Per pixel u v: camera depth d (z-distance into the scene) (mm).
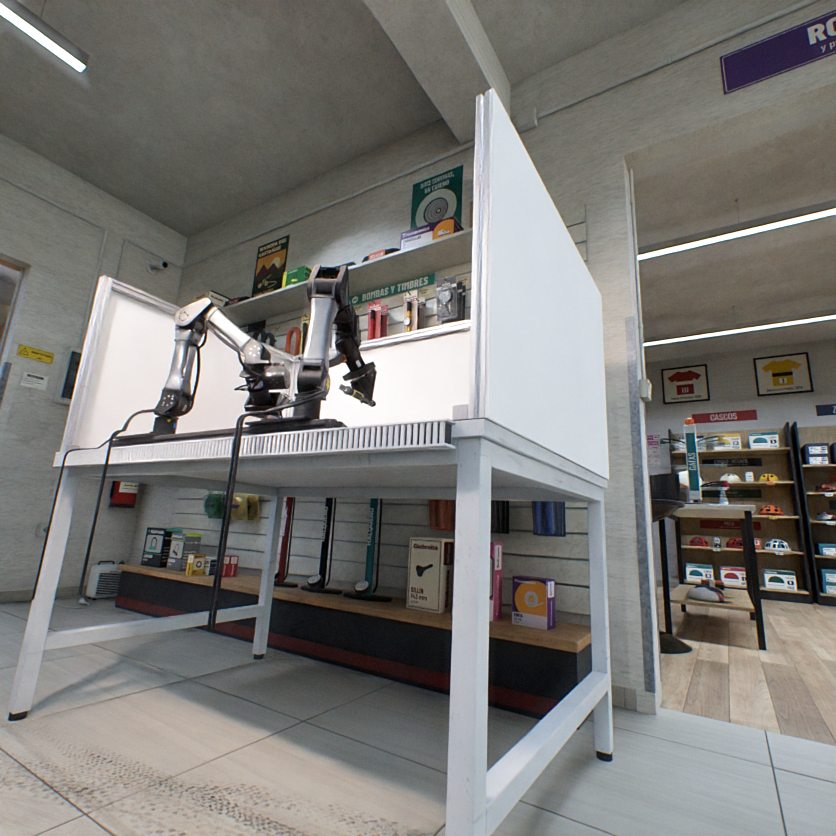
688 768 1267
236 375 2130
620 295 2028
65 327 3370
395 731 1406
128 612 2869
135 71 2654
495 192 846
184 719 1416
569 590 1857
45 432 3219
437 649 1788
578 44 2379
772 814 1072
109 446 1247
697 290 4668
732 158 3036
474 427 746
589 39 2352
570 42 2372
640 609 1729
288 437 929
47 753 1182
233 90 2740
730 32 1998
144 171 3431
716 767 1281
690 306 4996
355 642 1989
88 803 989
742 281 4464
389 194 2947
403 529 2329
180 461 1148
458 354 1897
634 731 1490
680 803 1098
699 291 4685
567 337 1192
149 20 2375
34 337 3211
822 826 1037
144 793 1035
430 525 2051
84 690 1603
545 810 1048
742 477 5762
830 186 3229
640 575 1752
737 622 3585
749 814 1067
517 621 1751
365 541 2435
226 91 2749
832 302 4764
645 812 1055
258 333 3096
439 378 1921
